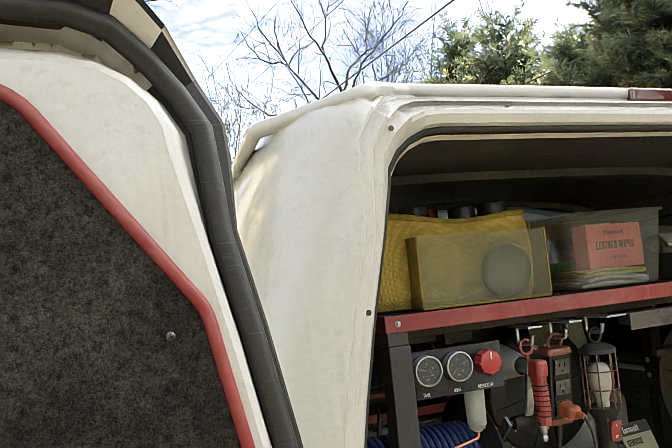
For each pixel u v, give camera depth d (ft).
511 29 35.312
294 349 2.272
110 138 1.520
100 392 1.420
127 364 1.454
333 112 2.454
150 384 1.471
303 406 2.221
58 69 1.486
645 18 17.253
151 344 1.485
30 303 1.379
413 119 2.635
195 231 1.585
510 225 3.906
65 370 1.393
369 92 2.504
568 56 23.115
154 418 1.465
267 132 2.740
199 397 1.519
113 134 1.525
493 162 4.567
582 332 9.082
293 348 2.275
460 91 3.055
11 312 1.359
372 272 2.438
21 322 1.366
